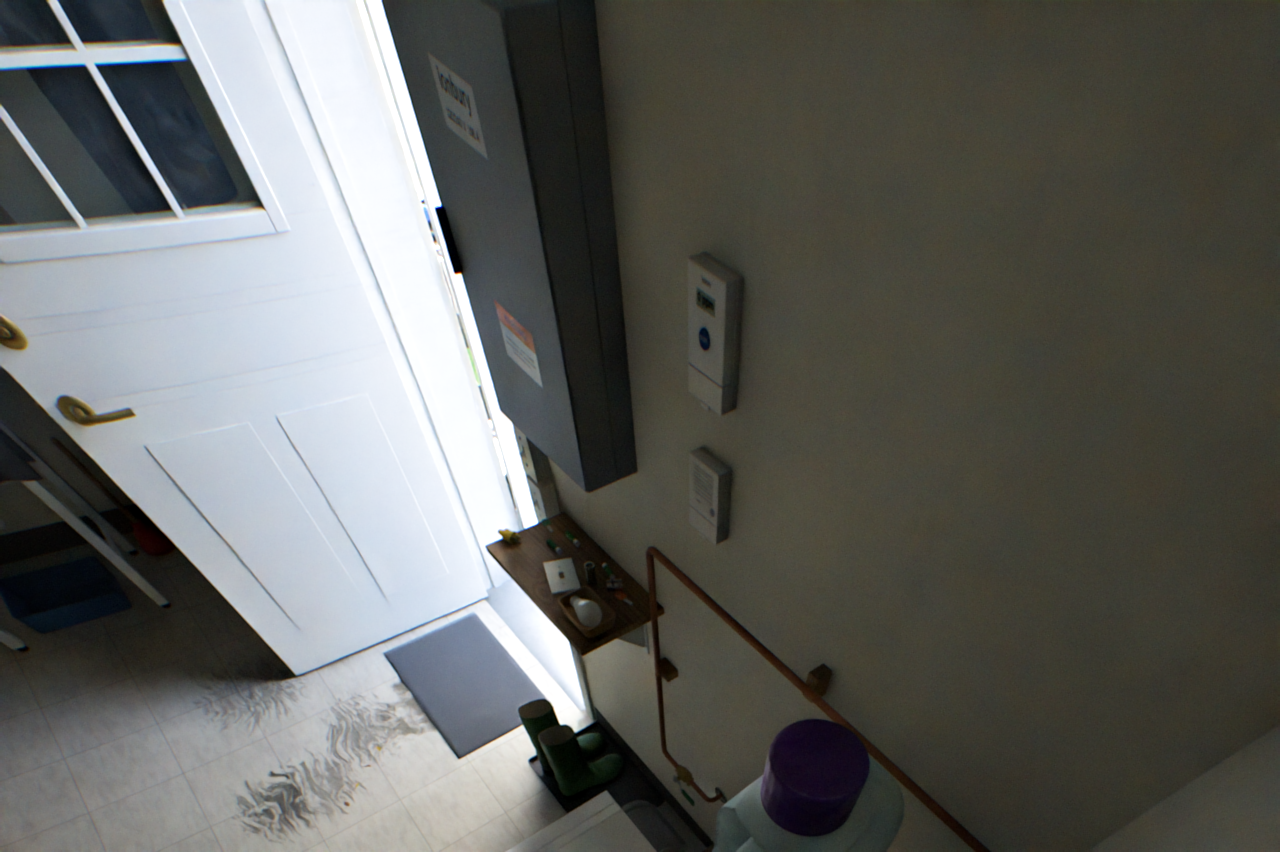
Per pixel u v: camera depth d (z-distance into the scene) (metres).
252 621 2.245
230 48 1.451
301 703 2.447
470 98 0.785
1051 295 0.504
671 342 0.879
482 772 2.310
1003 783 0.827
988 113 0.486
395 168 1.721
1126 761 0.663
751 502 0.925
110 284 1.565
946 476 0.648
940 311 0.572
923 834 1.047
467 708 2.448
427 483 2.239
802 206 0.629
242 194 2.326
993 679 0.743
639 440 1.079
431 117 0.875
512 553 1.444
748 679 1.242
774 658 1.036
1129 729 0.640
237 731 2.373
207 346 1.707
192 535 1.968
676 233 0.773
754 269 0.707
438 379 2.079
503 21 0.684
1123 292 0.471
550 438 1.100
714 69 0.639
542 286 0.864
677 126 0.702
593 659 2.022
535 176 0.768
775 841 0.348
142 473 1.811
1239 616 0.516
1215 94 0.404
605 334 0.933
